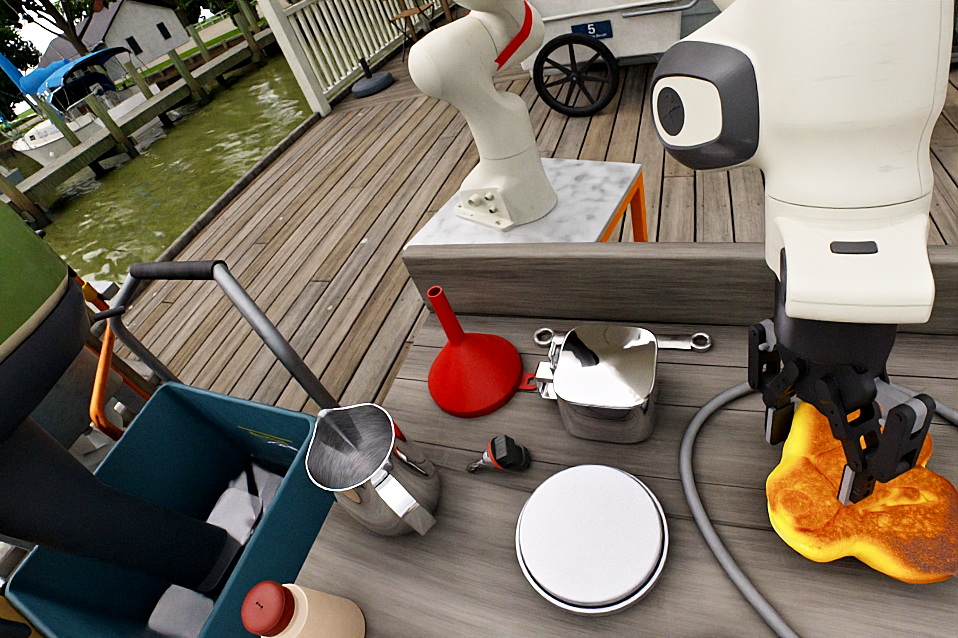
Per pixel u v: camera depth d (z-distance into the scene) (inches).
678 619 12.49
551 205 37.04
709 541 13.48
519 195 35.45
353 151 133.29
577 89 120.43
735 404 16.77
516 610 14.01
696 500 14.44
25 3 858.07
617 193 36.26
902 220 8.06
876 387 9.89
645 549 13.17
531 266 20.45
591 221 34.67
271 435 33.64
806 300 8.04
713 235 68.10
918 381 14.93
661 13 88.08
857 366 10.06
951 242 53.93
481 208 38.38
